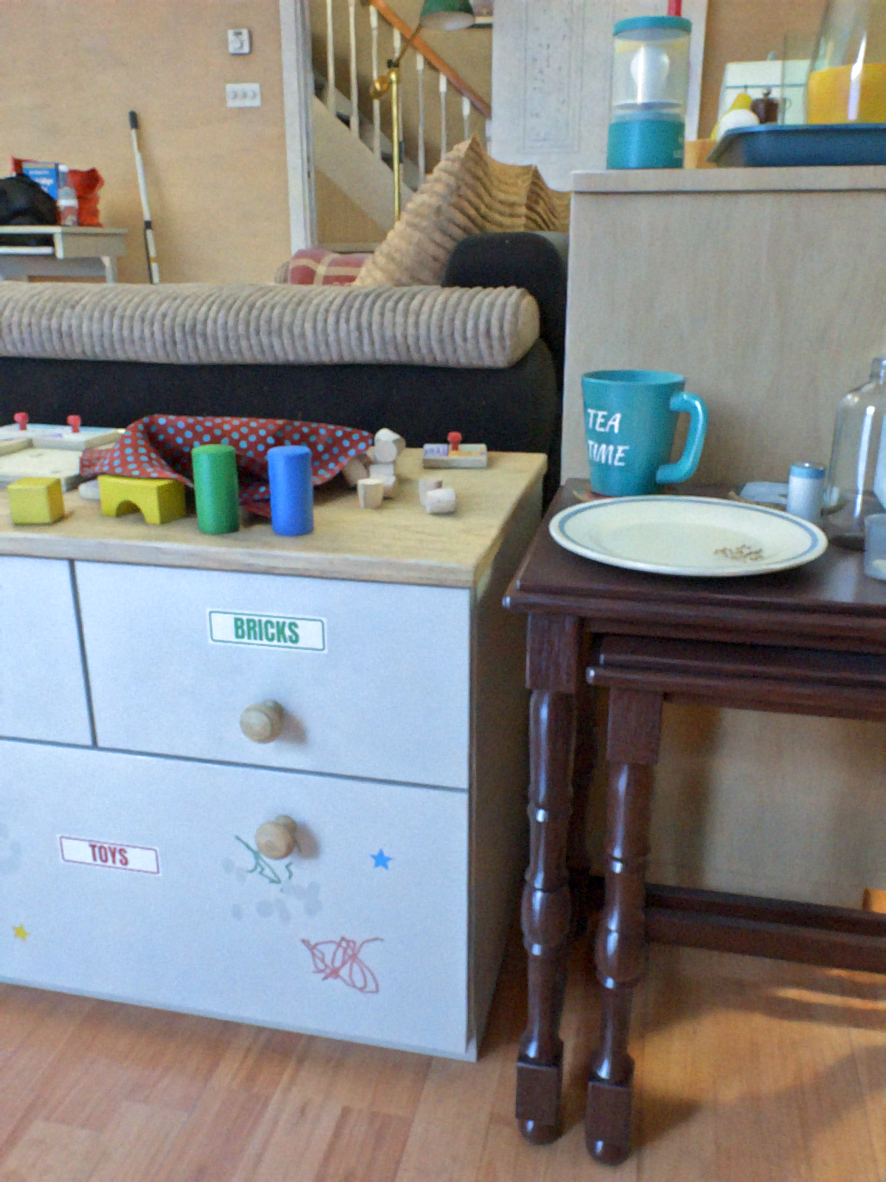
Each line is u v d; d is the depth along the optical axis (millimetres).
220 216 4221
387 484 901
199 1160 835
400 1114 879
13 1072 923
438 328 1116
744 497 855
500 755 946
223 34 3986
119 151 4226
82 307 1220
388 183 5236
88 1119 874
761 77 2186
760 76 2186
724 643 689
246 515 854
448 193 1352
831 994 1018
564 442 1002
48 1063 933
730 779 1079
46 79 4196
